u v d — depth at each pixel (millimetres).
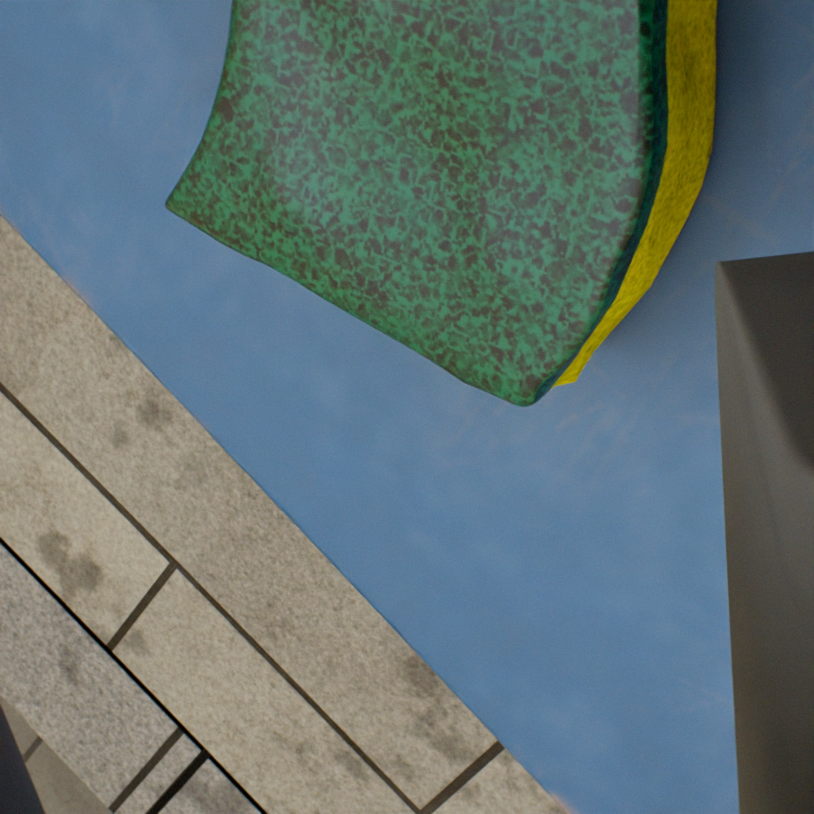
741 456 77
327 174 221
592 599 258
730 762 257
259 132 224
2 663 1547
